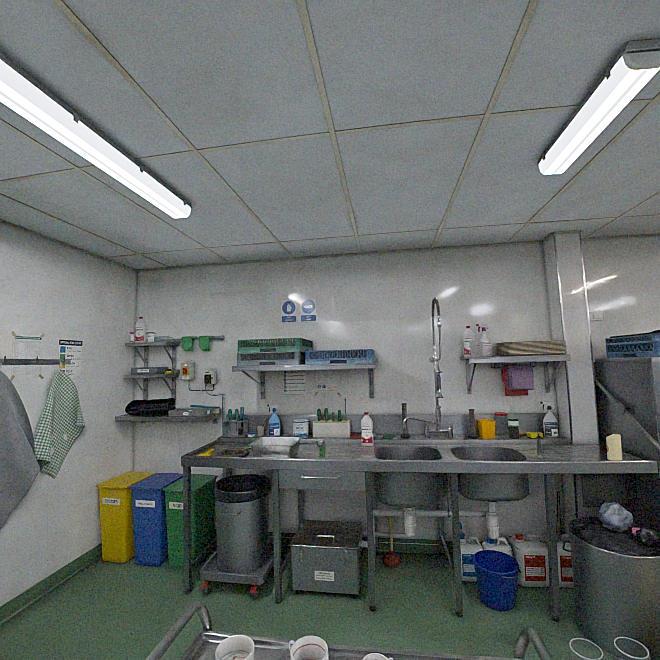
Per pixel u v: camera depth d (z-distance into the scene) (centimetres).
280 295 317.5
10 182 171.6
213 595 231.0
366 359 249.1
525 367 262.0
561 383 264.2
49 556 236.9
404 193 199.2
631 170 175.7
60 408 253.1
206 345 313.0
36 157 152.1
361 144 152.5
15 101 107.3
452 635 190.8
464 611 209.5
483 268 291.7
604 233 269.6
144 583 244.1
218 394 318.1
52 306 250.6
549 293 278.3
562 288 261.9
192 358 325.3
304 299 313.4
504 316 285.6
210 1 88.2
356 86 119.2
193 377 320.4
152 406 303.6
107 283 304.1
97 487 282.8
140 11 89.7
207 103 125.0
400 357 295.7
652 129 142.4
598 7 90.5
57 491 246.9
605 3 89.3
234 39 99.7
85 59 103.5
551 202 212.6
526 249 287.6
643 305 269.5
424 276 298.8
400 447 263.9
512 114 133.8
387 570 255.9
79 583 243.0
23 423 223.1
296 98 124.2
